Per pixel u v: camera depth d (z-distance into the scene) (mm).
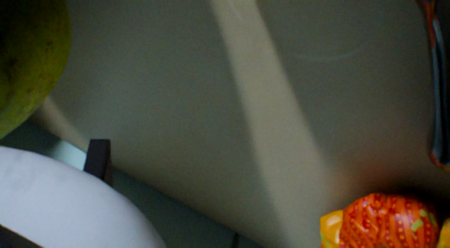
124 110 347
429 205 302
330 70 266
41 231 96
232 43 274
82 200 106
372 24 239
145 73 313
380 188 320
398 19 232
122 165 398
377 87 264
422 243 296
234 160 347
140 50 300
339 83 270
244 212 390
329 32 249
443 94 226
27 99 242
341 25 244
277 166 337
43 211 99
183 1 264
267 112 303
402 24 234
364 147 298
